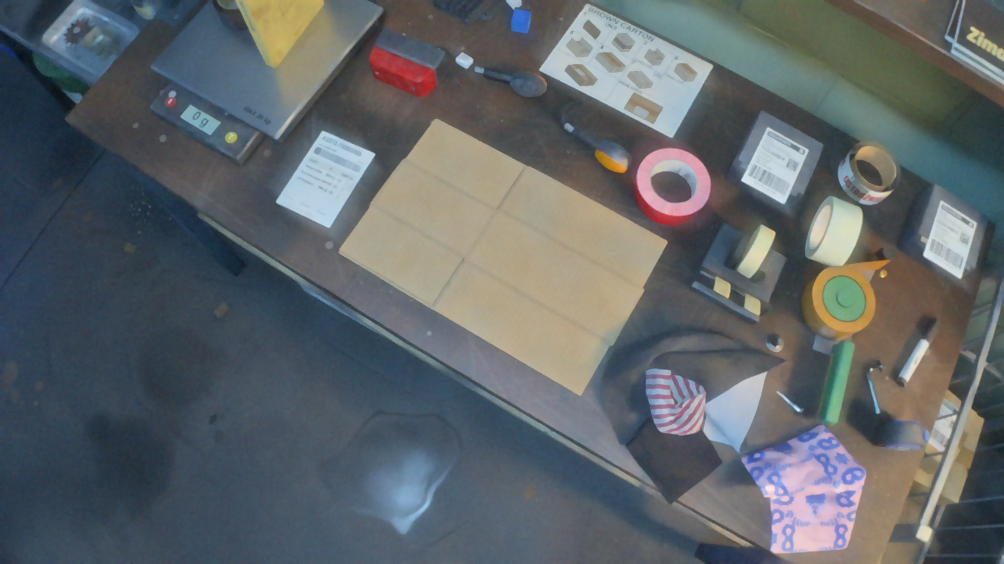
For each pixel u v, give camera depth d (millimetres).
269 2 1056
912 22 608
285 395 1908
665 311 1073
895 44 962
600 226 1113
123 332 1967
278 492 1818
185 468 1835
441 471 1840
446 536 1782
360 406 1899
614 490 1821
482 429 1878
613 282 1081
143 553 1752
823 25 1019
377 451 1857
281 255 1105
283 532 1781
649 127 1183
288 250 1108
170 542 1765
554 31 1251
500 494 1819
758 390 1021
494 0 1276
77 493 1803
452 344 1056
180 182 1151
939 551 1736
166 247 2058
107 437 1860
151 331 1968
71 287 2015
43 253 2054
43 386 1907
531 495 1816
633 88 1209
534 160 1161
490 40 1244
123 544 1758
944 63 608
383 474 1837
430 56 1163
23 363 1930
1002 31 594
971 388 1056
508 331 1055
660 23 1234
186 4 1280
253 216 1129
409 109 1195
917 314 1068
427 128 1182
